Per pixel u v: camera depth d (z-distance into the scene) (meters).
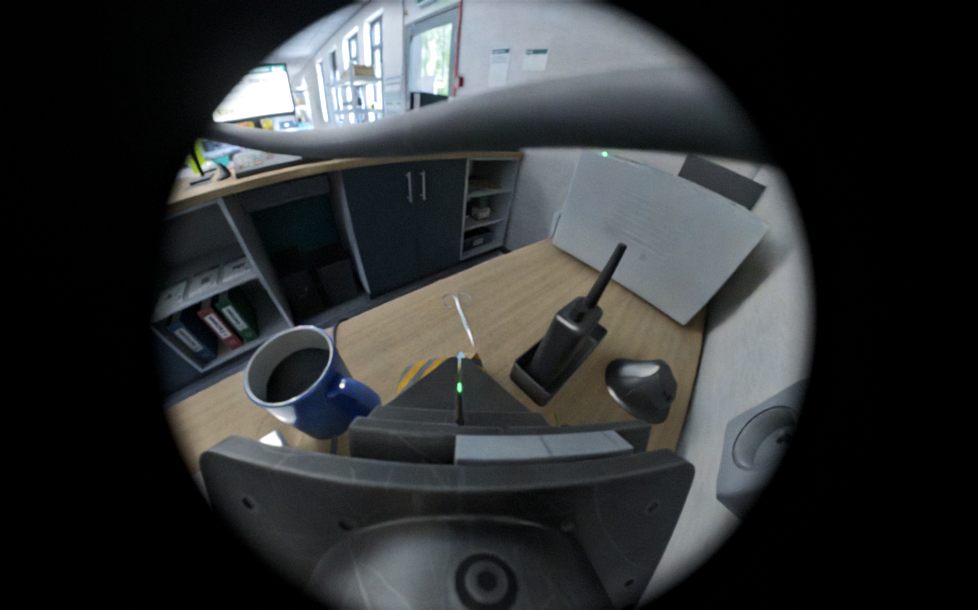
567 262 0.514
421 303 0.359
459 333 0.325
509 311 0.371
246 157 0.714
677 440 0.237
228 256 0.988
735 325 0.296
